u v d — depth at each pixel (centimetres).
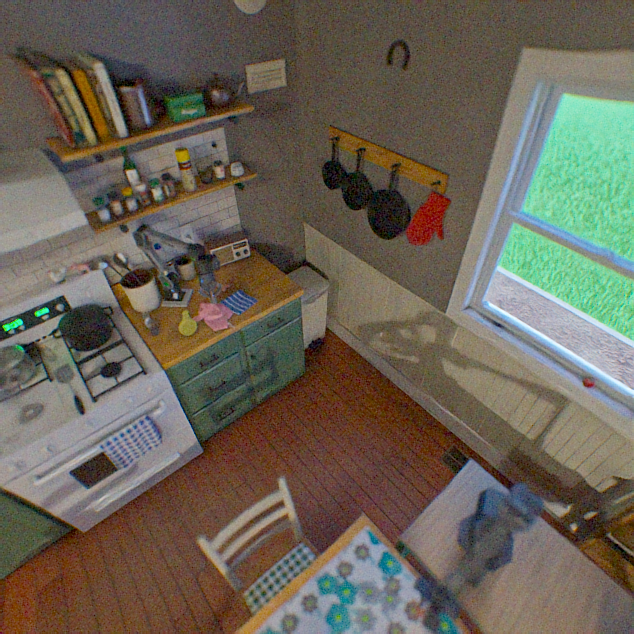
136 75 164.5
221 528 216.5
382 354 285.3
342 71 189.1
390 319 256.9
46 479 163.5
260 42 191.5
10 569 191.3
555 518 219.8
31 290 183.2
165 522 217.9
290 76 213.1
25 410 166.4
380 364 291.5
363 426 262.1
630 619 132.3
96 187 178.4
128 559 204.0
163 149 189.8
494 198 159.4
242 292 217.3
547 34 120.4
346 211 238.9
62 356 188.7
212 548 132.8
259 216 252.7
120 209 176.8
